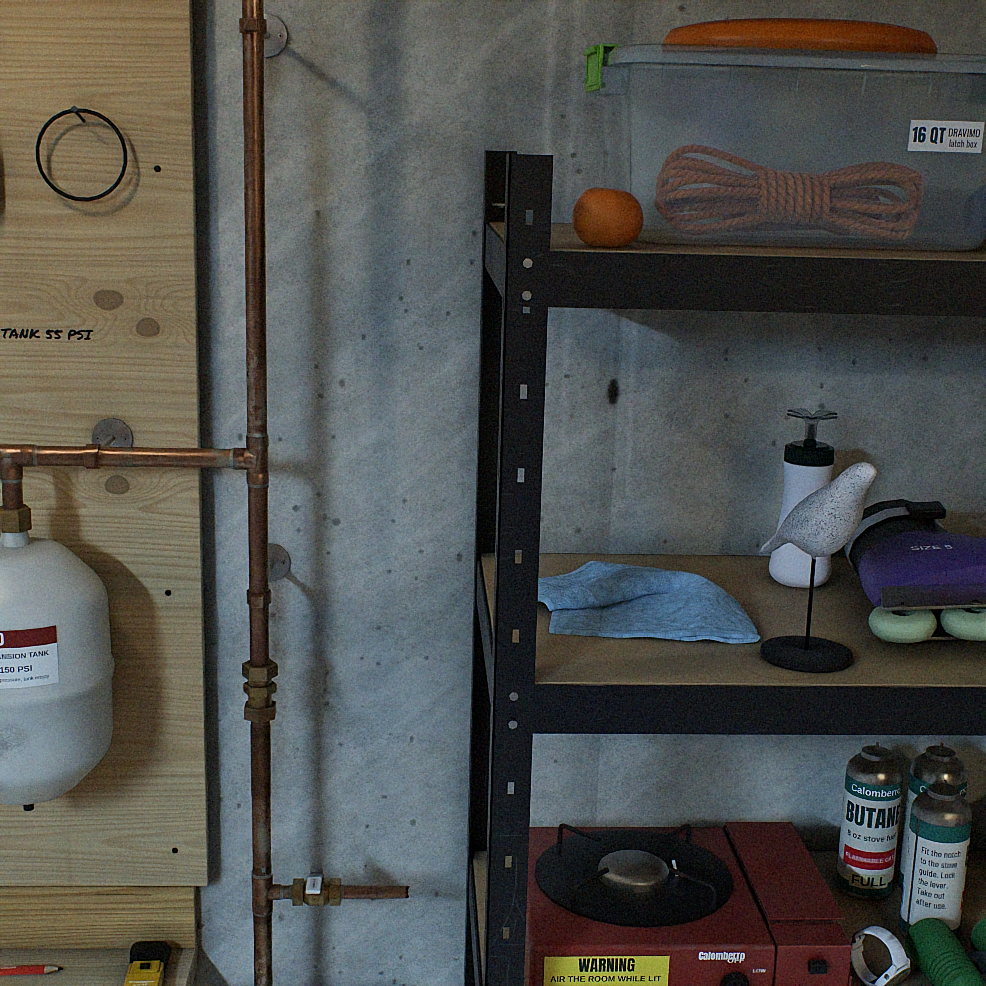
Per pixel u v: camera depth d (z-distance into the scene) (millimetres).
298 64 1684
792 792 1933
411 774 1898
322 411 1780
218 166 1706
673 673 1415
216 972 1950
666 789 1922
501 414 1315
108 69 1638
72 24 1625
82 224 1676
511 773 1395
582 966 1528
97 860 1862
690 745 1909
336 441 1790
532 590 1354
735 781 1925
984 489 1849
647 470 1819
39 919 1898
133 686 1810
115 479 1748
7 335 1701
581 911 1587
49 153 1656
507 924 1433
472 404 1788
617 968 1531
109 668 1682
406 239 1737
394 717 1878
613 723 1391
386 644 1855
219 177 1709
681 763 1915
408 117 1705
